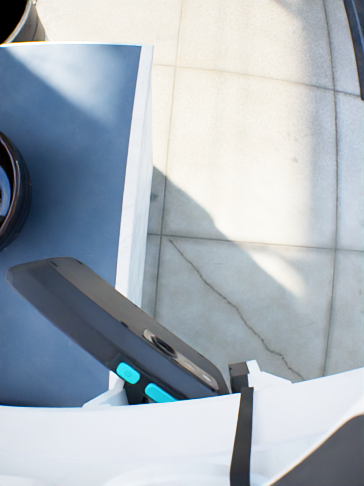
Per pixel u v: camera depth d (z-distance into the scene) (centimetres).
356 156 95.5
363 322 91.6
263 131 94.3
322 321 90.9
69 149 34.5
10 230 27.3
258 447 10.6
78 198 34.2
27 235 33.6
